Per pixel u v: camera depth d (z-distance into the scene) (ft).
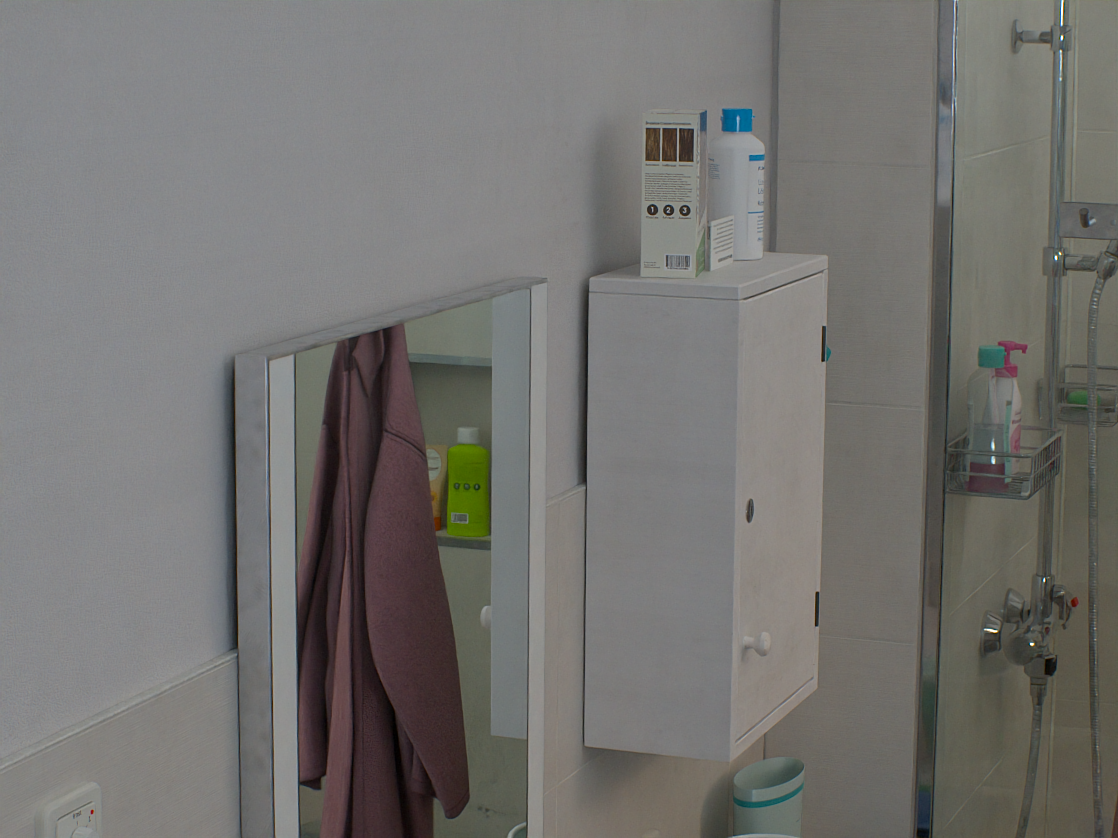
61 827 6.482
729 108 10.147
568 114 9.406
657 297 9.498
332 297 7.810
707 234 10.216
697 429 9.519
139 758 6.885
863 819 11.874
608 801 10.164
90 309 6.585
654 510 9.621
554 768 9.618
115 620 6.797
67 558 6.564
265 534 7.251
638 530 9.654
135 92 6.706
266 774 7.362
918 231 11.395
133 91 6.697
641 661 9.725
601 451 9.660
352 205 7.888
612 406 9.619
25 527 6.379
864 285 11.515
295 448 7.363
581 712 9.831
